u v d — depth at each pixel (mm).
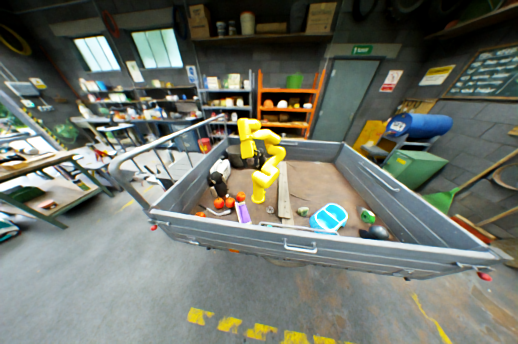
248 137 646
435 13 1450
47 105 2653
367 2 1603
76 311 770
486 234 1167
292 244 552
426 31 1671
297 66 2153
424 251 430
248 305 830
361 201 1026
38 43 2454
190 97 2752
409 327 737
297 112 2632
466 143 1393
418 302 832
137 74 2590
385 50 1858
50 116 2720
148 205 564
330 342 696
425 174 1624
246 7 1798
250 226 515
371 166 1004
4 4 2061
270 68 2227
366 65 2003
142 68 2570
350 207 970
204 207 933
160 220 602
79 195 1408
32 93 2435
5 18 2088
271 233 503
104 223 1336
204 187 1099
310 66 2126
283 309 815
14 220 1323
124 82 2736
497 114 1194
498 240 1045
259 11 1806
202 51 2205
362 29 1766
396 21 1599
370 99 2286
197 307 815
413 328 733
